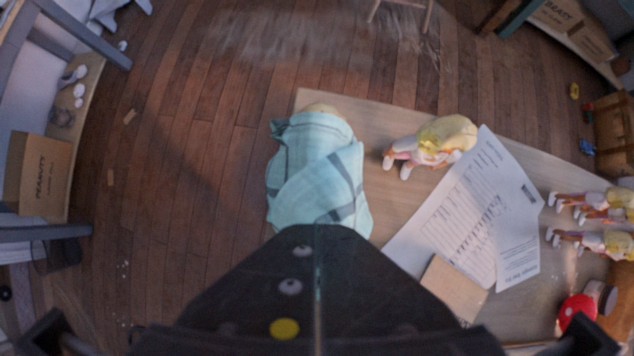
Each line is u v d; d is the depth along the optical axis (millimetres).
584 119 1023
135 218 1041
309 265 75
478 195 250
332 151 127
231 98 1080
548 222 245
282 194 124
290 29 1106
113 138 1082
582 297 193
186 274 1014
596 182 246
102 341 979
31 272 1022
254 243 1021
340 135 130
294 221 119
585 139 1026
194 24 1128
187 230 1031
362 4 1114
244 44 1104
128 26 1152
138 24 1148
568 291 234
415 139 161
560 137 1031
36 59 712
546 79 1064
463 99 1058
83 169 1073
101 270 1020
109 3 904
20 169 715
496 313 237
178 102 1086
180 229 1032
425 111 1056
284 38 1102
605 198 151
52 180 790
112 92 1108
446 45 1086
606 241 138
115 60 979
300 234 98
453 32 1093
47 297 1004
